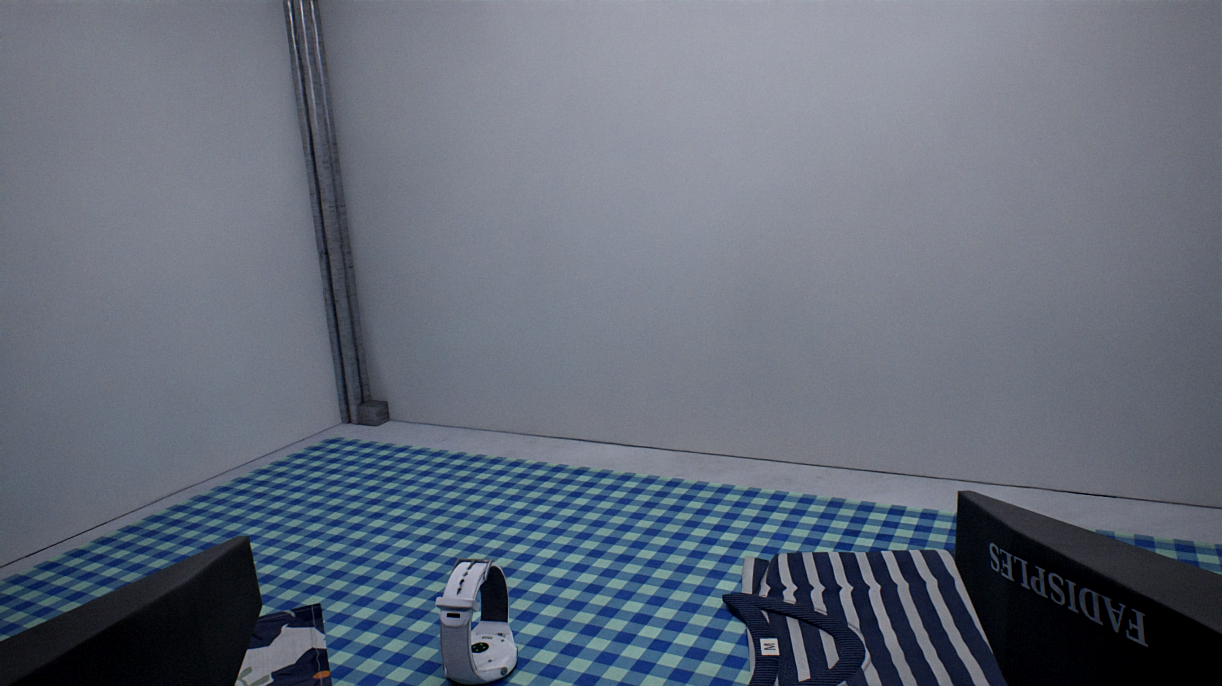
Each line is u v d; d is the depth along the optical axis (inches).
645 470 36.64
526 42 37.67
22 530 32.41
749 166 34.39
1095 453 30.95
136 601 3.56
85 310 34.15
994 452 32.52
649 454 38.47
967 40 29.94
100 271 34.61
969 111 30.40
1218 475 29.37
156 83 36.39
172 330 37.46
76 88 33.52
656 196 36.48
